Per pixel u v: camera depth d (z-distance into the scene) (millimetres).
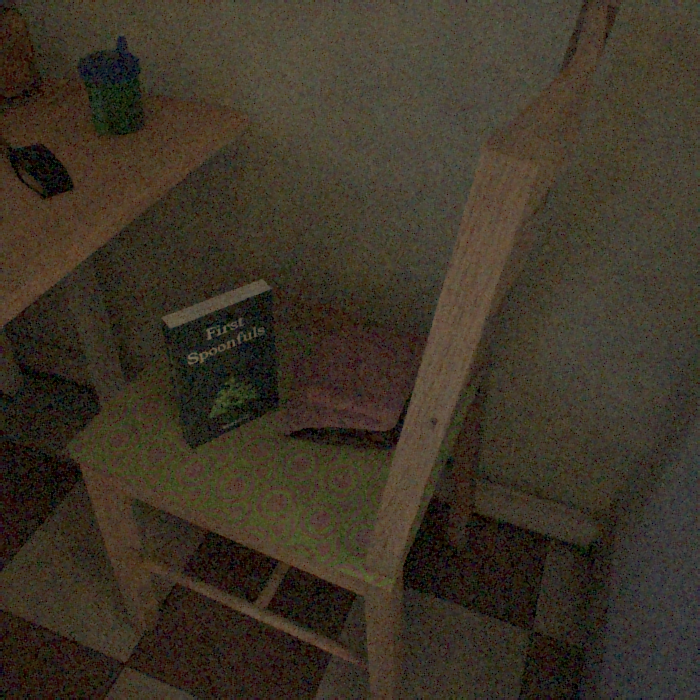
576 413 1099
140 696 1056
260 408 885
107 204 744
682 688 629
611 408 1067
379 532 676
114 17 961
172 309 1306
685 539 742
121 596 1180
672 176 817
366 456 848
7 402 1523
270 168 1022
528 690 1078
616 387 1038
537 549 1272
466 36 804
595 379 1043
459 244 436
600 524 1240
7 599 1171
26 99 936
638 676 777
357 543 753
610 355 1006
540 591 1208
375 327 1042
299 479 818
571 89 469
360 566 732
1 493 1337
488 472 1264
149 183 783
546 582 1221
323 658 1108
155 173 802
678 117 775
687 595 686
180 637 1128
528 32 777
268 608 1170
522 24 774
